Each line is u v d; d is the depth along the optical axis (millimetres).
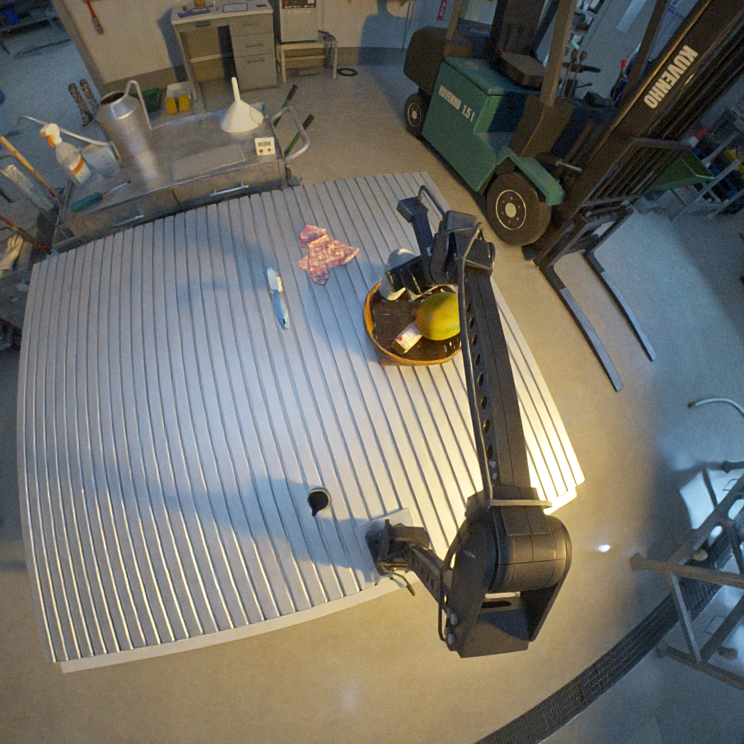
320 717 1133
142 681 1061
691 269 2747
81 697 965
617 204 1939
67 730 889
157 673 1091
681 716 1223
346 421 812
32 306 783
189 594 614
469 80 1744
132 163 1017
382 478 775
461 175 2300
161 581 611
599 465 1779
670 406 2028
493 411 295
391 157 2480
